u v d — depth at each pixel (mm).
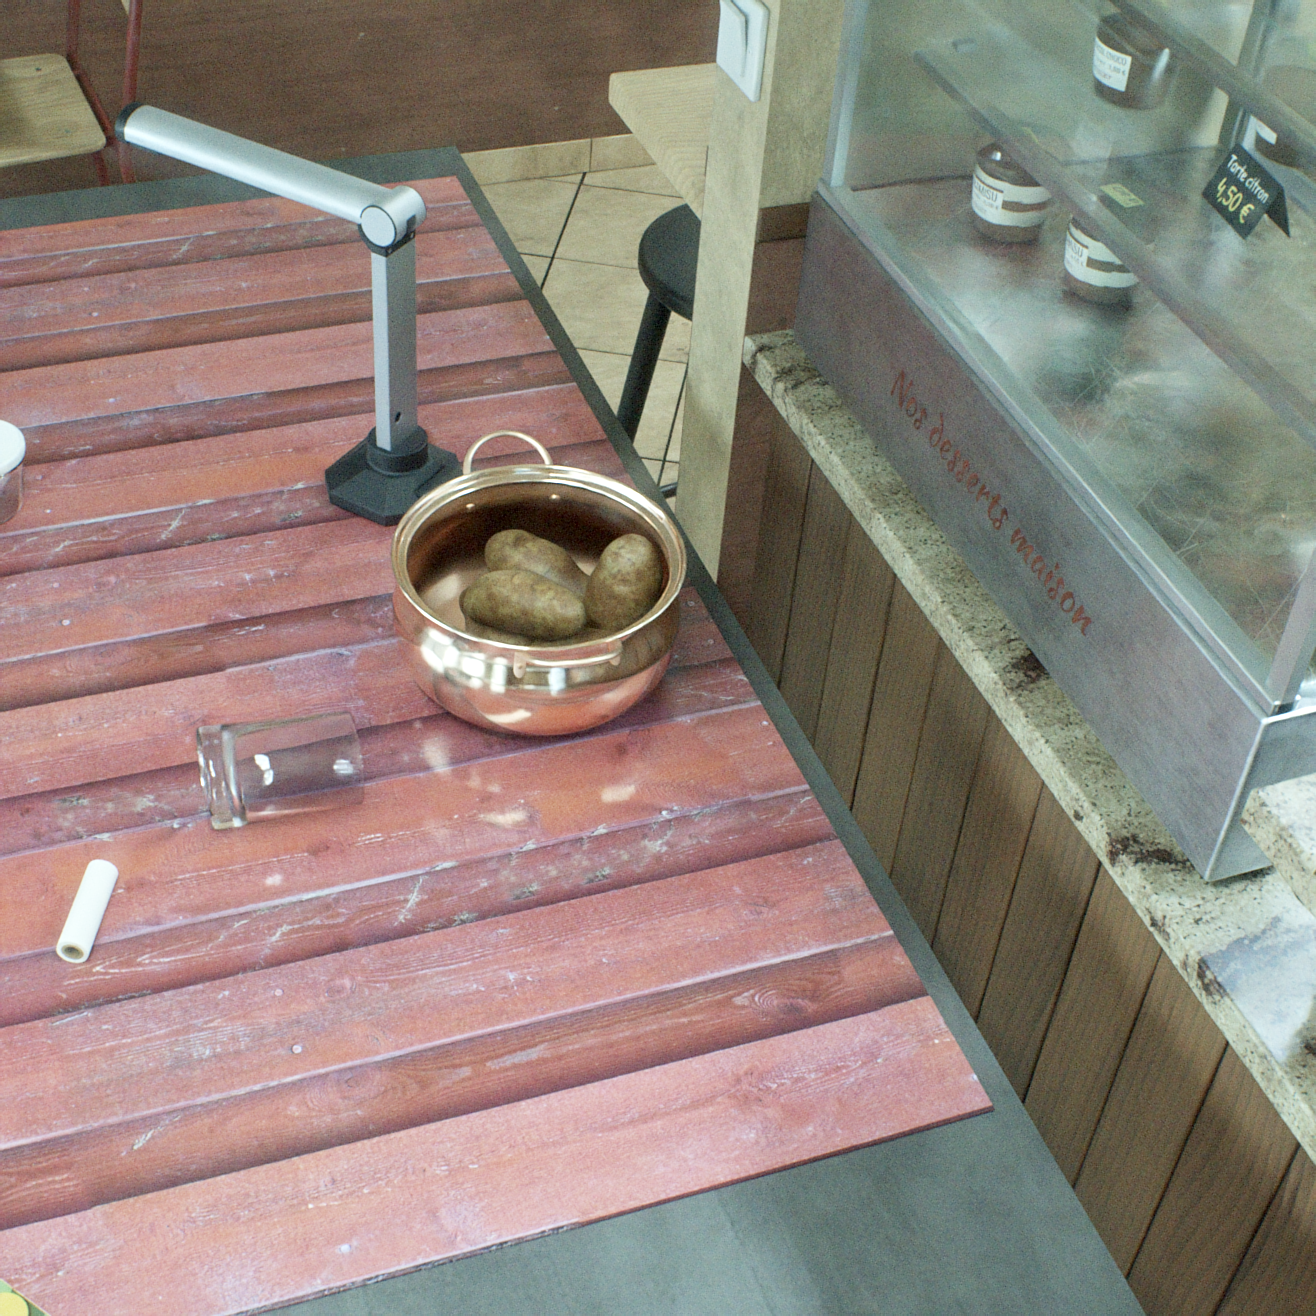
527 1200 1281
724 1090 1357
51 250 2126
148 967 1403
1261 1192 1379
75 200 2216
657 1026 1395
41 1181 1265
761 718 1641
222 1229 1249
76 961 1400
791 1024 1404
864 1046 1393
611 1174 1300
